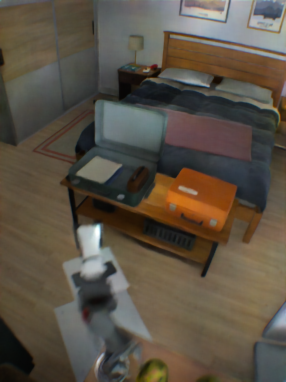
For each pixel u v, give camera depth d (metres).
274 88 3.282
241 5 2.922
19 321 1.638
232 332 1.658
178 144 2.178
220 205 1.612
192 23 3.276
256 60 3.180
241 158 2.062
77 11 3.348
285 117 3.094
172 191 1.685
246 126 2.485
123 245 2.159
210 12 3.098
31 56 2.900
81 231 0.818
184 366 0.868
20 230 2.206
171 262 2.060
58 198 2.522
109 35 3.830
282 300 1.834
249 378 1.449
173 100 2.891
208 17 3.143
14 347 1.191
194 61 3.522
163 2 3.258
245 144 2.226
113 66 4.116
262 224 2.400
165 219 1.762
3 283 1.830
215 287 1.908
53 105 3.551
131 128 2.029
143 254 2.104
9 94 2.808
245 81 3.393
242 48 3.208
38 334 1.587
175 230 2.077
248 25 3.003
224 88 3.143
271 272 2.015
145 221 1.956
